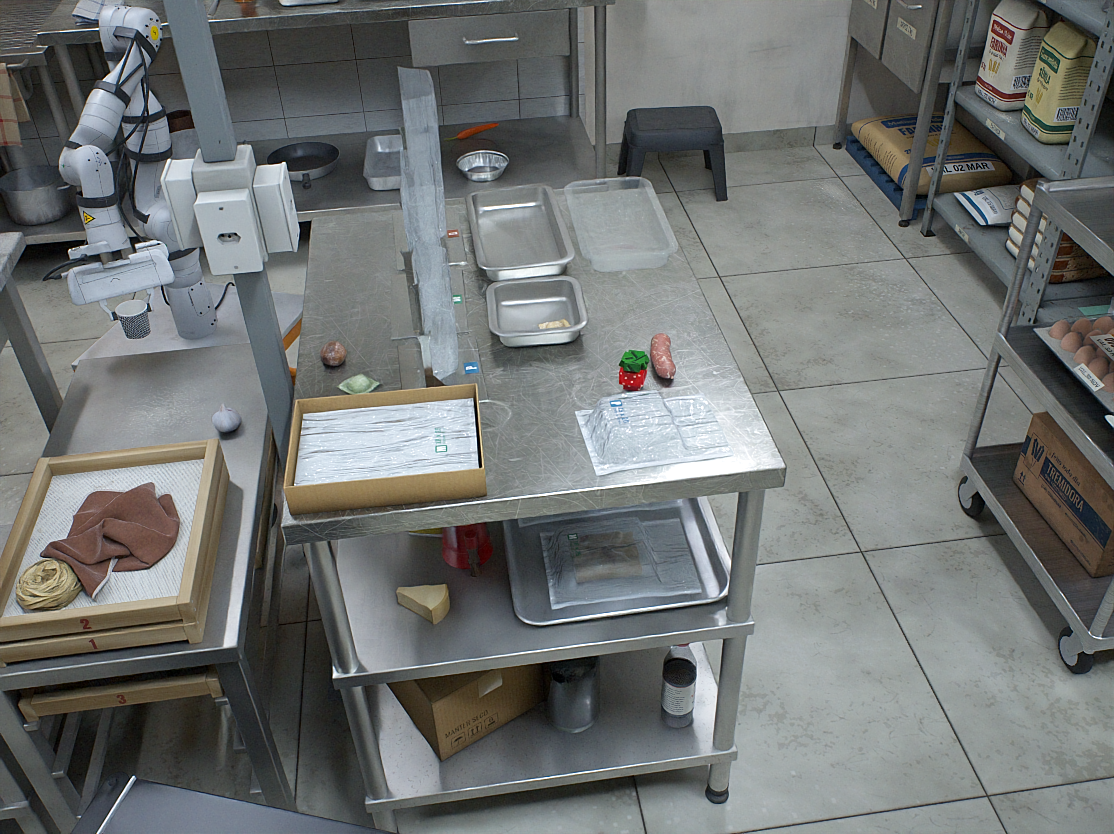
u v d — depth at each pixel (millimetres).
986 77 3261
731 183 4084
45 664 1538
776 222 3820
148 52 2111
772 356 3149
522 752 1893
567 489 1422
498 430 1527
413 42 3171
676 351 1674
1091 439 1995
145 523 1667
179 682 1625
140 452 1784
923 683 2193
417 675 1627
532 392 1598
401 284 1857
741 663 1737
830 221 3814
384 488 1385
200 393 2063
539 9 3156
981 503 2524
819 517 2596
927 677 2206
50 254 3784
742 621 1665
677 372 1629
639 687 1999
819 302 3381
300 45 3797
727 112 4199
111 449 1932
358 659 1630
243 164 1498
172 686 1623
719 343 1689
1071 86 2927
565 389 1602
